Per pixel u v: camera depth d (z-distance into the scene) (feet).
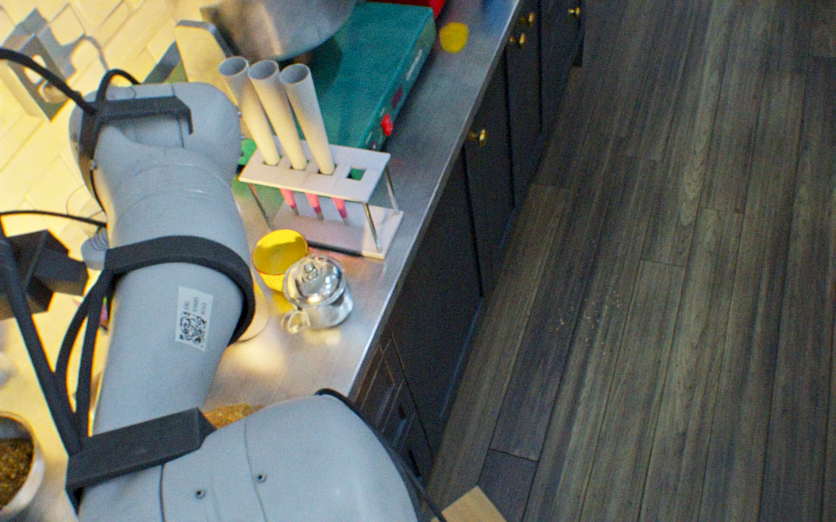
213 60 3.556
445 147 4.144
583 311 6.878
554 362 6.622
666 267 7.032
